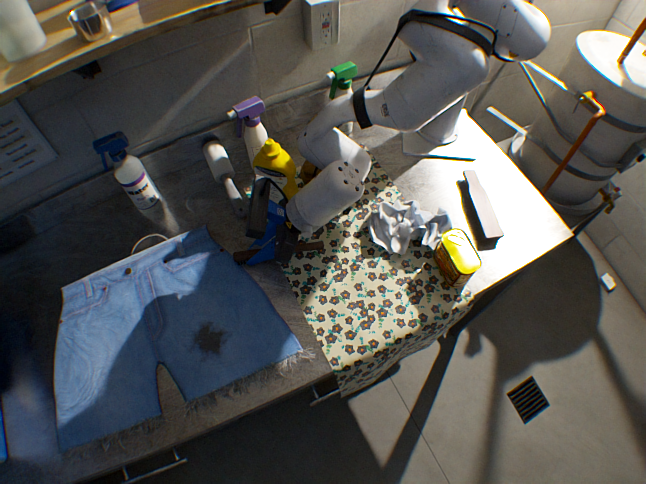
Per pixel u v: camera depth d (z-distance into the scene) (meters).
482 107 1.377
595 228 1.783
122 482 0.677
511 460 1.351
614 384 1.465
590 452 1.331
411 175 0.925
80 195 0.850
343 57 0.908
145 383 0.688
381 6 0.819
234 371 0.699
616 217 1.623
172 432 0.648
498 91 1.332
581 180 1.252
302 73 0.897
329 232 0.847
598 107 0.961
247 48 0.771
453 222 0.856
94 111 0.713
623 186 1.518
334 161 0.625
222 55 0.758
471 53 0.444
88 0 0.454
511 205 0.877
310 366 0.708
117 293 0.779
